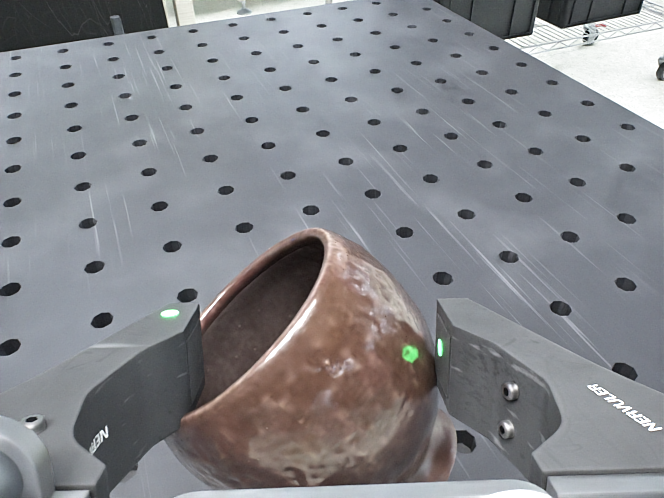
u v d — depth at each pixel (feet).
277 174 1.458
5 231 1.289
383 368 0.470
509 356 0.412
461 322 0.471
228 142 1.586
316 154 1.531
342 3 2.508
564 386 0.364
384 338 0.479
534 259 1.197
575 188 1.396
